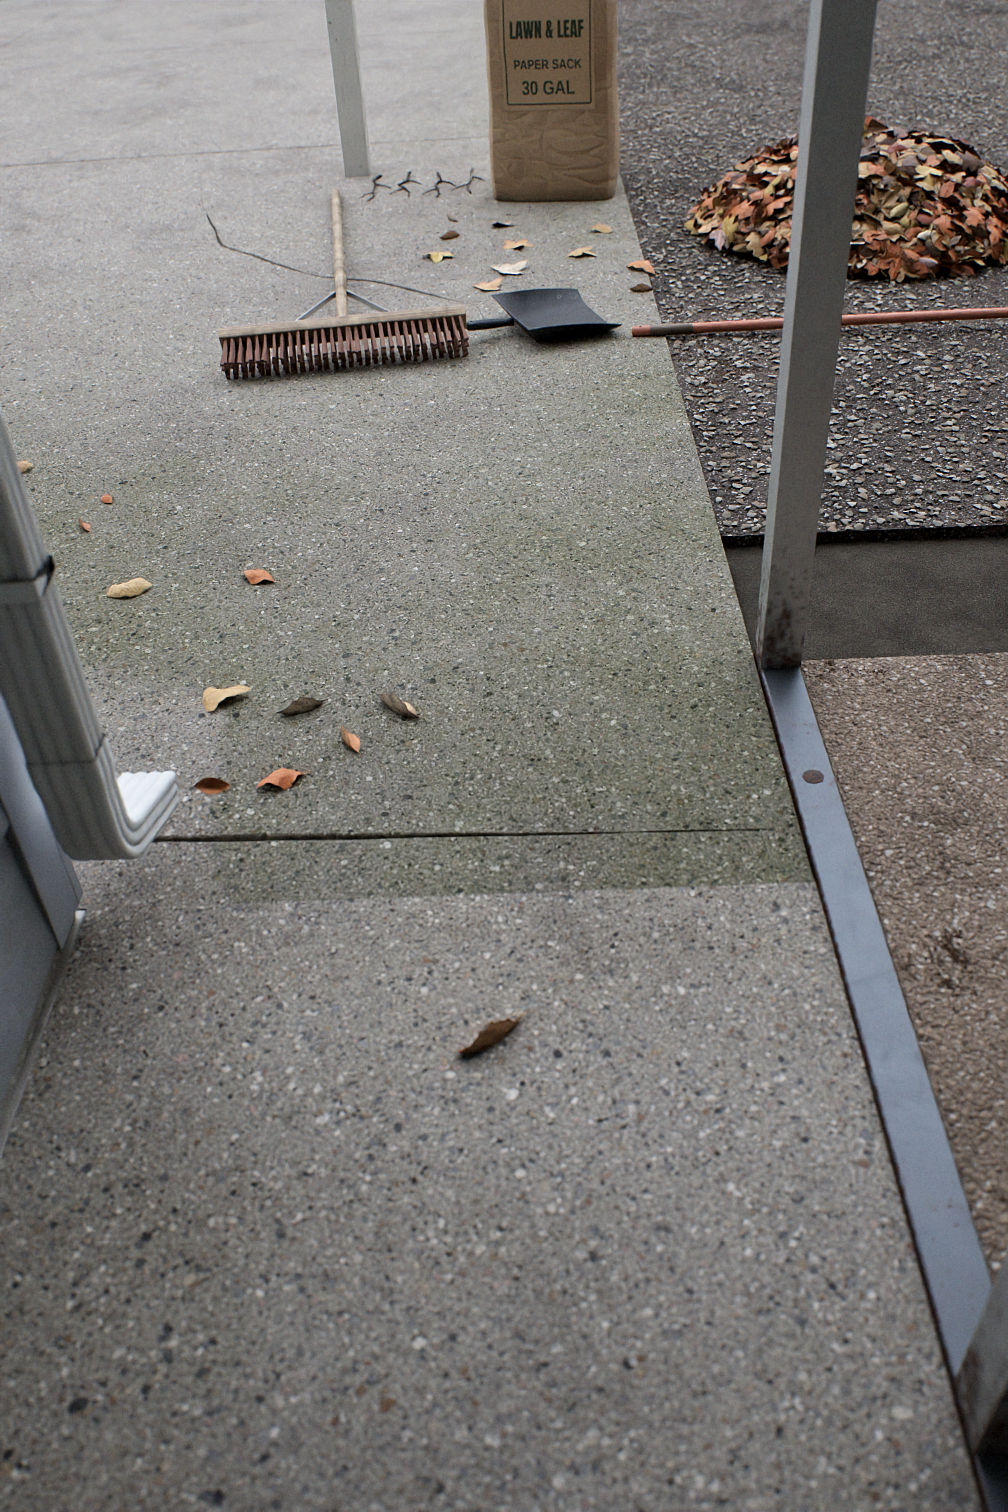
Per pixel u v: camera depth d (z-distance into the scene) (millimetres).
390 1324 1215
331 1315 1225
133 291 3601
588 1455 1113
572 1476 1100
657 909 1625
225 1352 1201
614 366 3001
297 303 3449
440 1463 1114
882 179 3431
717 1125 1371
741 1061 1435
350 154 4389
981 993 1493
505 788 1826
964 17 6332
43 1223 1317
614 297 3365
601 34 3750
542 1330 1204
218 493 2590
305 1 7685
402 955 1585
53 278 3734
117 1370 1192
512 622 2163
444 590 2254
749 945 1570
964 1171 1312
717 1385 1155
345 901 1663
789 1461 1100
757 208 3547
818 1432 1118
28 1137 1400
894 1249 1249
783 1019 1478
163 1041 1497
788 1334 1188
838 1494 1077
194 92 5723
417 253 3734
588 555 2324
